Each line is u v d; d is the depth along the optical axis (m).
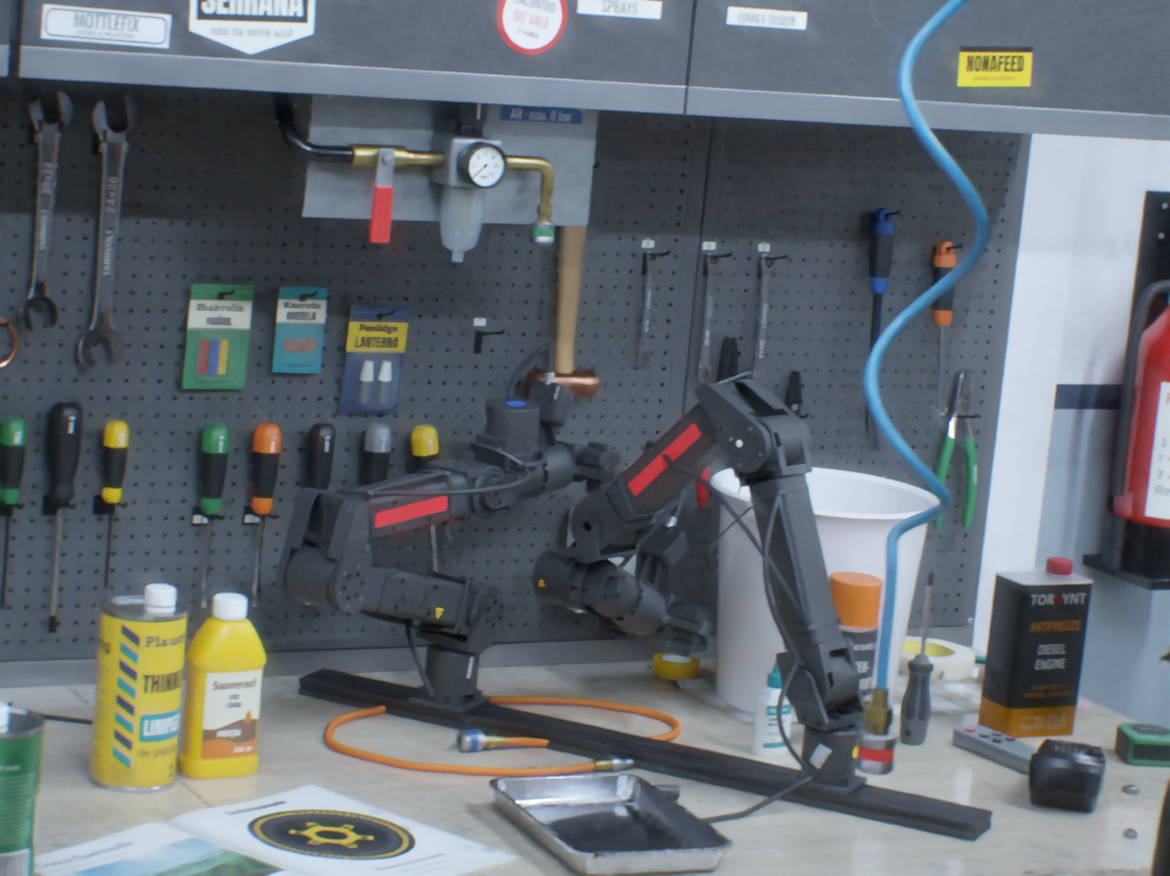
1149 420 4.134
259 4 3.113
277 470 3.602
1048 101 3.596
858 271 3.969
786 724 3.561
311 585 3.329
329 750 3.410
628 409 3.846
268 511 3.604
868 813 3.348
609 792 3.313
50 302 3.444
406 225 3.654
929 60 3.507
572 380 3.744
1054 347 4.170
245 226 3.558
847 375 3.991
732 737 3.619
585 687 3.778
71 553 3.534
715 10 3.363
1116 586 4.300
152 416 3.549
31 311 3.456
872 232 3.942
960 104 3.537
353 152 3.245
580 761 3.461
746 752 3.562
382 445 3.651
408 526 3.418
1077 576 3.768
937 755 3.627
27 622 3.525
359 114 3.279
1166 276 4.230
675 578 3.926
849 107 3.467
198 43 3.091
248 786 3.252
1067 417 4.203
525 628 3.837
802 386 3.991
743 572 3.702
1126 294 4.211
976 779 3.543
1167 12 3.652
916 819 3.330
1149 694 4.366
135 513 3.562
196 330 3.535
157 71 3.076
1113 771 3.632
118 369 3.518
